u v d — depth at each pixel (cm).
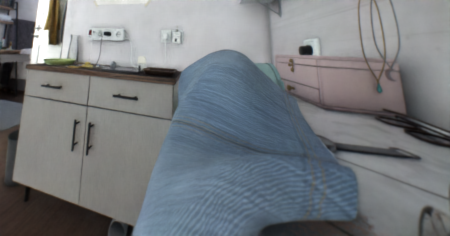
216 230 8.5
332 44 54.9
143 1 128.4
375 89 34.9
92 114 88.6
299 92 44.5
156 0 125.6
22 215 91.2
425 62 32.5
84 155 86.5
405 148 21.6
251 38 104.2
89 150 86.1
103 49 132.2
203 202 9.2
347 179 9.4
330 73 37.1
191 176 11.3
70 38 142.6
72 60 114.1
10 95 297.2
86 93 91.4
